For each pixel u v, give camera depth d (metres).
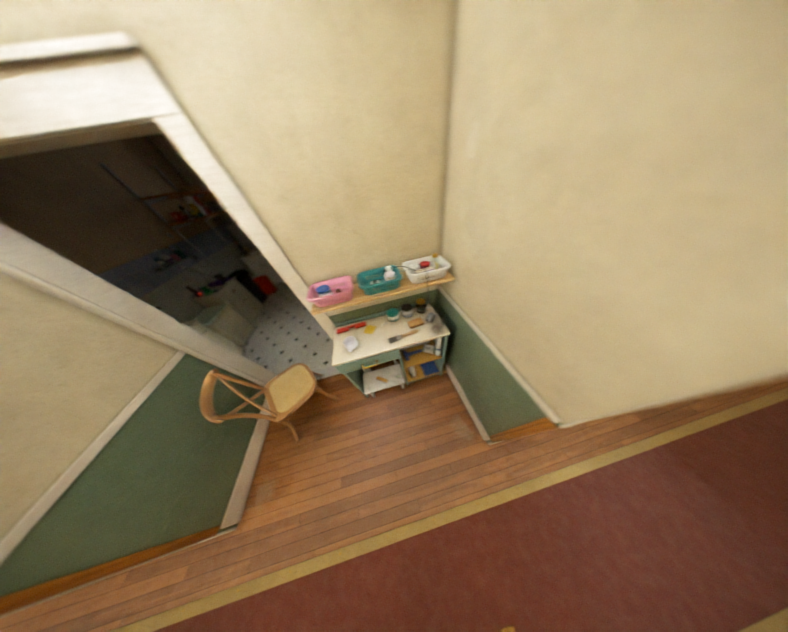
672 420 1.188
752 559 0.788
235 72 0.465
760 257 0.200
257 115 0.524
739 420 1.138
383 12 0.454
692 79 0.208
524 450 1.180
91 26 0.385
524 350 0.610
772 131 0.178
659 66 0.225
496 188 0.523
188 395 1.060
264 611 0.863
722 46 0.188
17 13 0.360
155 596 0.946
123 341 0.869
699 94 0.206
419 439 1.311
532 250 0.470
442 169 0.737
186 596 0.932
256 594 0.903
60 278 0.721
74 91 0.424
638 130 0.254
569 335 0.441
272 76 0.482
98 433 0.725
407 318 1.238
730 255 0.217
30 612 0.965
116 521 0.706
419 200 0.803
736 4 0.176
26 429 0.595
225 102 0.494
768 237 0.194
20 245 0.658
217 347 1.275
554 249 0.415
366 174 0.688
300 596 0.881
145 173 2.112
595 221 0.329
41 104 0.426
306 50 0.466
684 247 0.246
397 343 1.077
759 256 0.201
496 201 0.537
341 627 0.805
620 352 0.351
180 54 0.430
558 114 0.335
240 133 0.540
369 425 1.432
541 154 0.382
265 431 1.498
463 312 0.973
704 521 0.878
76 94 0.427
